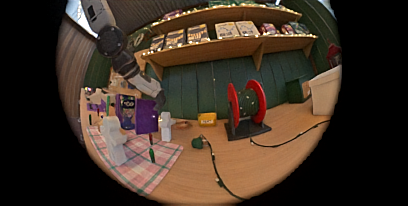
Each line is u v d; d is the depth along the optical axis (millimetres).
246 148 109
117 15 845
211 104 465
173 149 133
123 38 115
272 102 355
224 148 135
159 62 571
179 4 991
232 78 500
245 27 419
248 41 371
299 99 182
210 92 498
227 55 517
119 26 1070
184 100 511
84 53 609
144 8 929
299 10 314
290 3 402
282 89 360
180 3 979
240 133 185
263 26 398
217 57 539
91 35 773
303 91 173
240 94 258
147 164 55
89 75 483
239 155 92
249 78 469
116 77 766
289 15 381
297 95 203
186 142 181
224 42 384
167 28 650
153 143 141
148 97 578
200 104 479
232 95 264
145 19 1126
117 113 198
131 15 967
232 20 591
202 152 129
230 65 539
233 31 423
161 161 77
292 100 235
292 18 393
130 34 1228
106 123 52
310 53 306
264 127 163
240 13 516
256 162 51
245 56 536
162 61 558
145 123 205
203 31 449
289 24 362
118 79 733
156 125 241
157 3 904
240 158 81
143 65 685
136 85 154
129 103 216
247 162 61
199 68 584
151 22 1099
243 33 406
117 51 109
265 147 81
